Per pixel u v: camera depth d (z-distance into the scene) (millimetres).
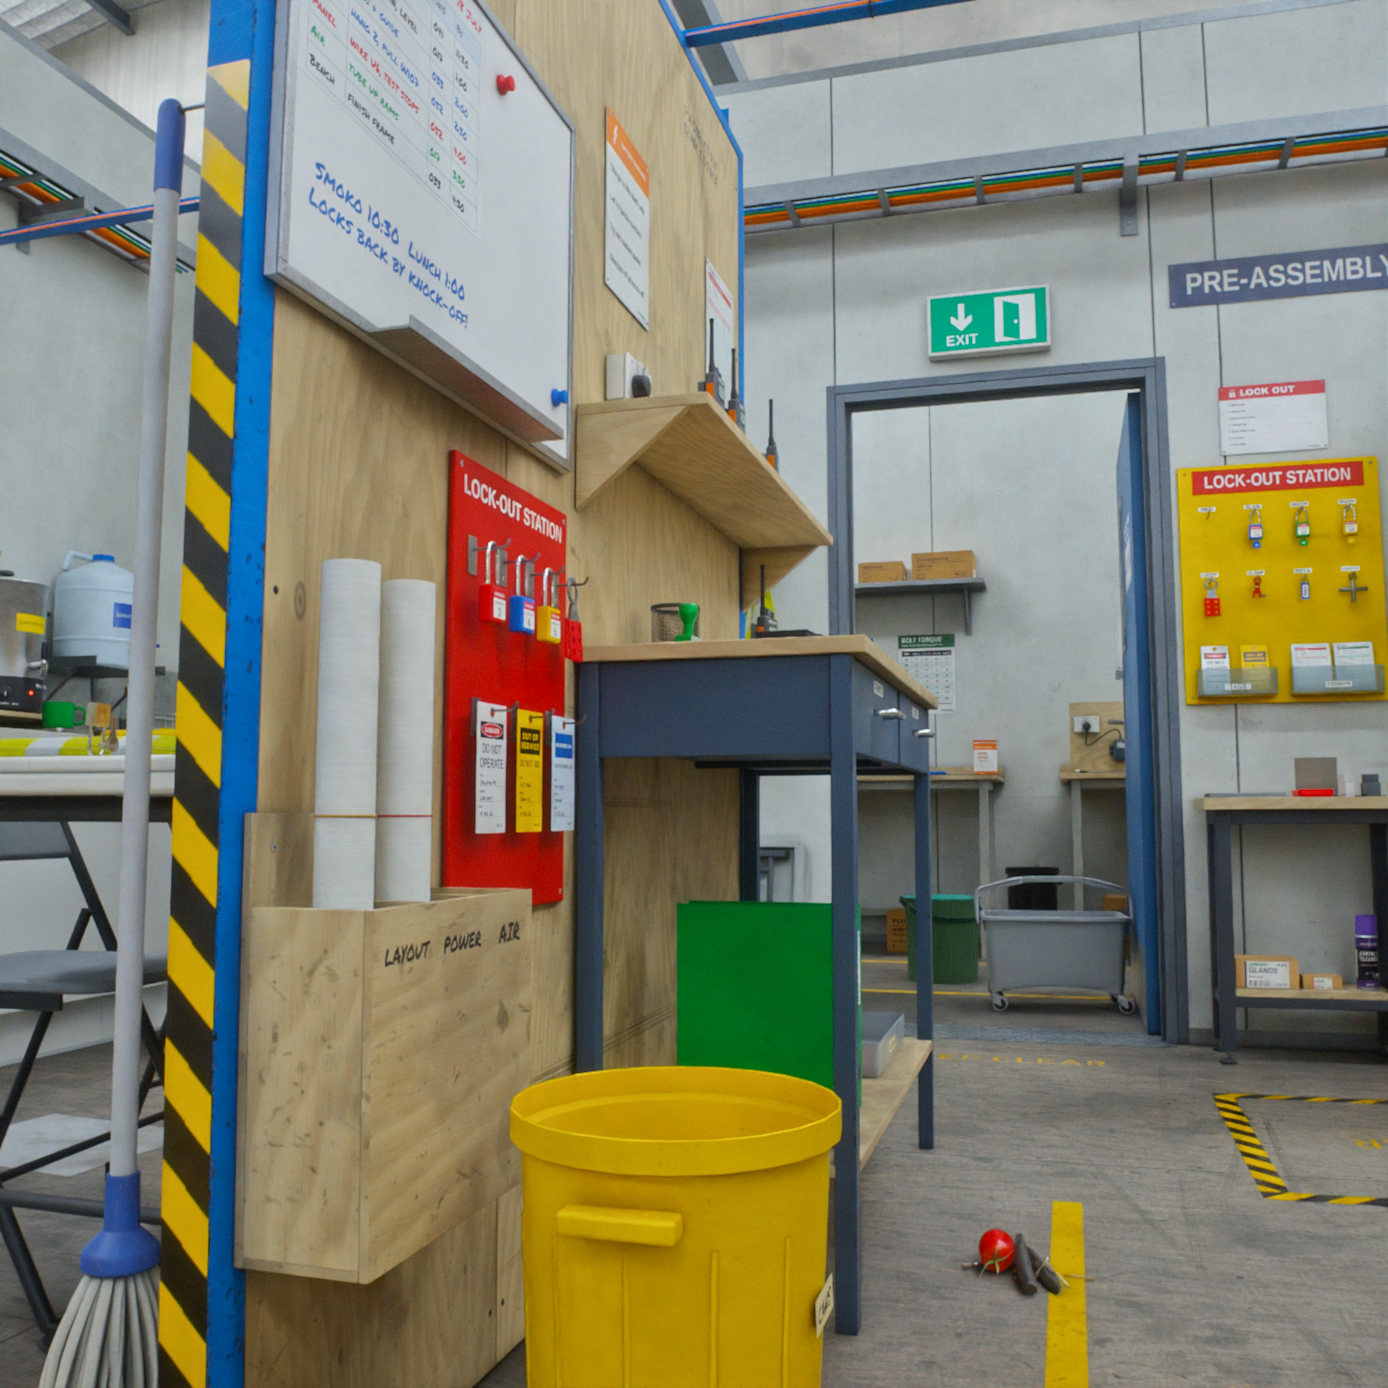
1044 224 4007
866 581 6570
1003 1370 1523
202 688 1066
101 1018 3697
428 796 1210
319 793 1098
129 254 4433
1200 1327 1644
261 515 1115
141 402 4543
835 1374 1516
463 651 1465
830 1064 1946
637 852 2070
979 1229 2051
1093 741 6154
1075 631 6481
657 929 2160
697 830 2408
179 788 1064
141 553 1202
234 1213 1050
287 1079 1045
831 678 1715
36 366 4066
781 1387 1030
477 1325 1472
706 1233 1005
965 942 5051
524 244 1655
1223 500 3771
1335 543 3673
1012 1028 3968
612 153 2028
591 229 1938
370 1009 1029
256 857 1079
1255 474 3752
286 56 1139
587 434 1843
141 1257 1135
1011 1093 3055
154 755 1319
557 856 1718
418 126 1381
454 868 1429
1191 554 3783
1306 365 3750
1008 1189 2270
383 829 1192
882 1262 1901
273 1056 1050
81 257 4266
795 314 4212
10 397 3960
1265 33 3866
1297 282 3775
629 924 2023
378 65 1300
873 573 6564
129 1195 1149
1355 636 3636
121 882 1176
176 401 4727
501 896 1270
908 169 3896
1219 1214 2113
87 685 4247
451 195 1454
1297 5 3846
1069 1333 1630
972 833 6535
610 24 2045
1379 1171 2351
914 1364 1543
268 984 1058
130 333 4493
